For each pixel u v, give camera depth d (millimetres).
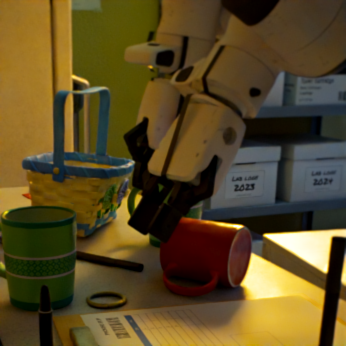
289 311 789
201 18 962
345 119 3578
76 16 2936
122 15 3004
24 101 1893
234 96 798
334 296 501
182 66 970
